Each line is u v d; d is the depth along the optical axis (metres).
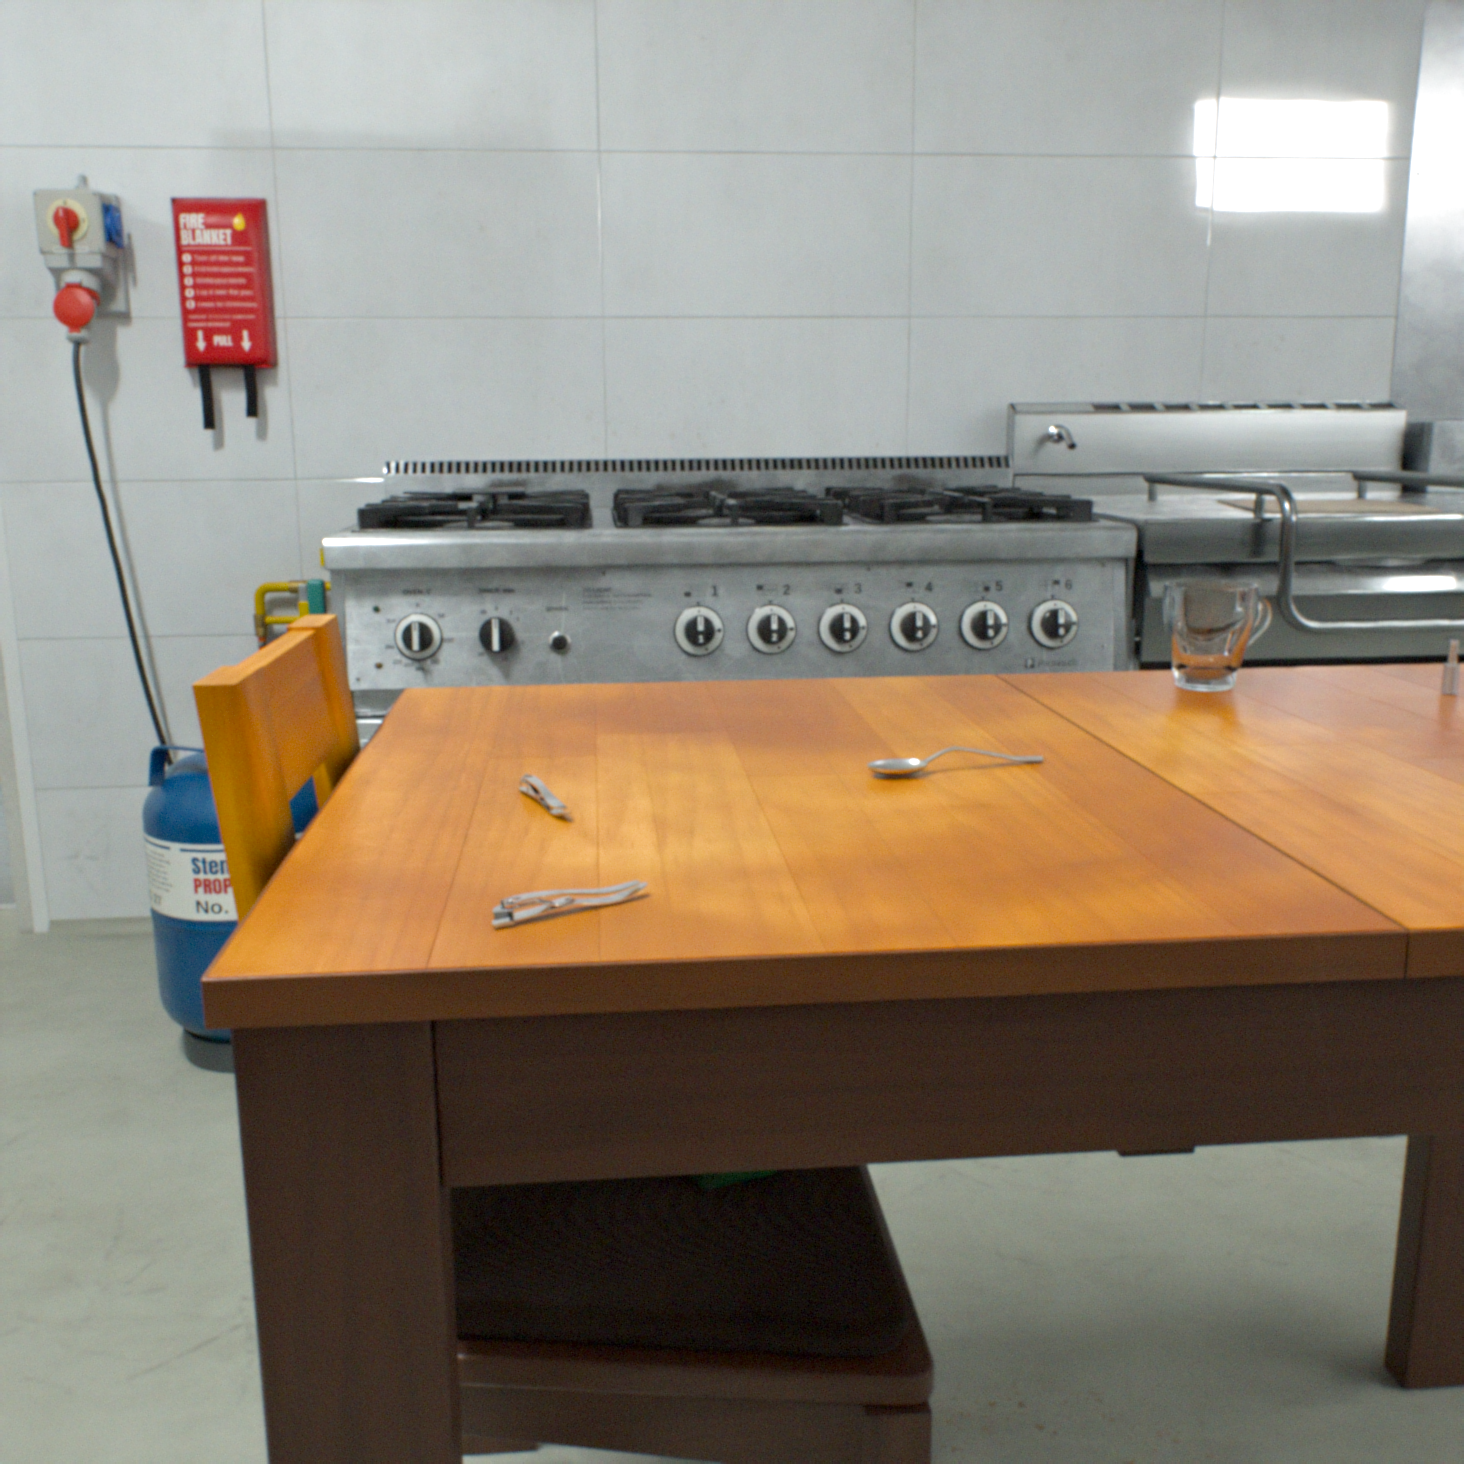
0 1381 1.530
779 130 2.698
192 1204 1.875
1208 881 0.735
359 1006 0.624
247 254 2.613
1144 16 2.715
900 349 2.805
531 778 0.909
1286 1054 0.686
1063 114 2.739
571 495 2.427
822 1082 0.667
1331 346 2.881
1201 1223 1.813
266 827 0.825
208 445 2.725
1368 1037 0.688
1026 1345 1.576
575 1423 0.908
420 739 1.082
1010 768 0.977
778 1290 0.905
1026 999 0.667
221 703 0.803
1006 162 2.748
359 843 0.813
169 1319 1.634
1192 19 2.724
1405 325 2.882
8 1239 1.798
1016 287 2.800
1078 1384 1.512
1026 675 1.335
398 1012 0.626
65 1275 1.720
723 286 2.749
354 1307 0.663
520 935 0.664
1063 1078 0.678
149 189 2.621
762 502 2.284
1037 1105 0.680
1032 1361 1.549
